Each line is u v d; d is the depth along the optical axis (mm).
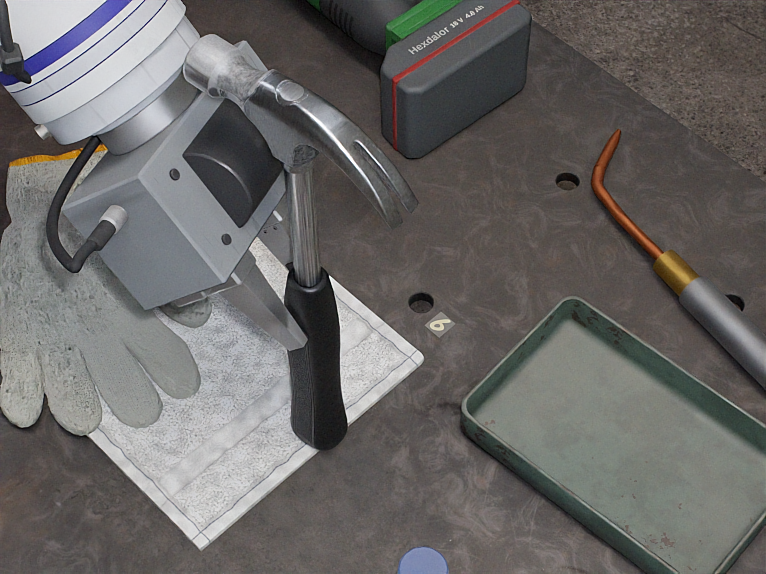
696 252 1064
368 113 1138
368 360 1013
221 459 972
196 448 976
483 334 1028
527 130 1127
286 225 861
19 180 1089
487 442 962
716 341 1023
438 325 1032
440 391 1004
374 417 993
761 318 1033
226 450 975
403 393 1003
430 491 963
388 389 1000
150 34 758
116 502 960
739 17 2366
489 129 1128
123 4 749
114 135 791
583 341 1020
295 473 970
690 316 1034
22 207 1074
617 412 990
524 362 1009
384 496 961
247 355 1015
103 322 1017
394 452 979
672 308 1038
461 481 967
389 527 949
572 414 989
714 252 1064
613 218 1081
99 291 1031
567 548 940
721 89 2284
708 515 948
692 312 1021
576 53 1170
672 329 1029
